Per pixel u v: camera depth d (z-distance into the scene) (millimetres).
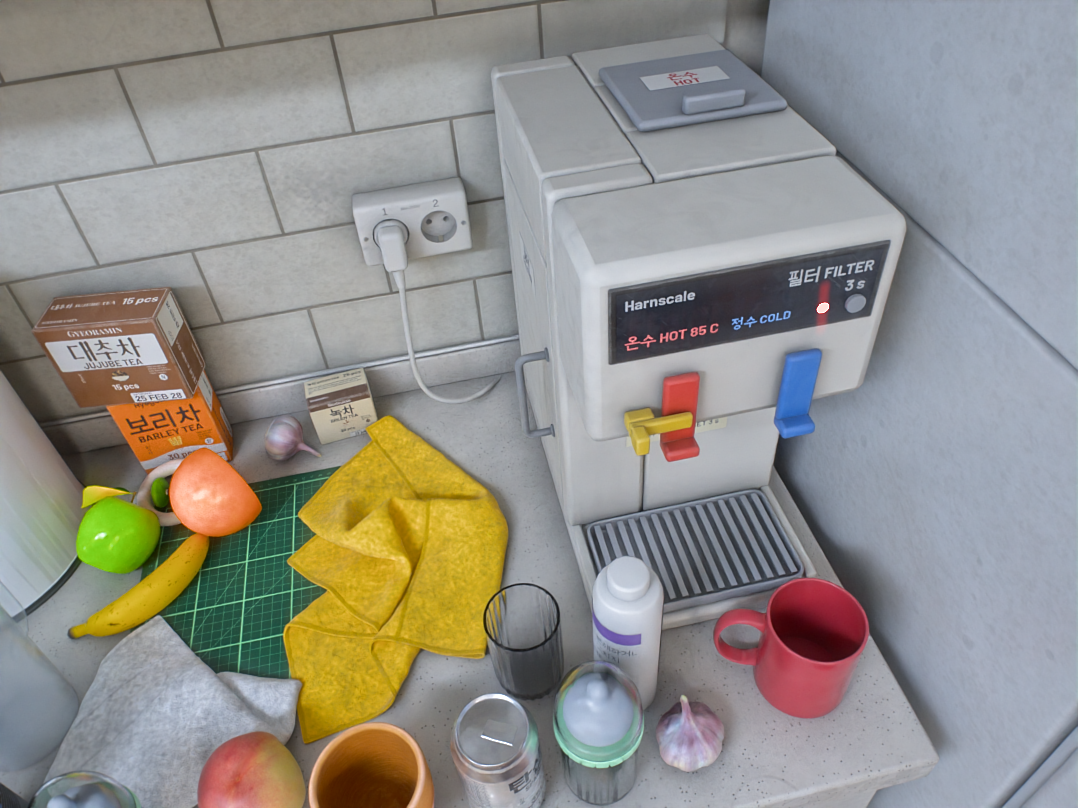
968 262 548
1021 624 563
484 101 805
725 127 614
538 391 867
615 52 748
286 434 922
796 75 736
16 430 782
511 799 585
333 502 892
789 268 504
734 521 808
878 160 632
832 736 667
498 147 841
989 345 543
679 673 720
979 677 626
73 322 796
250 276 886
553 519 861
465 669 739
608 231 516
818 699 654
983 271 535
